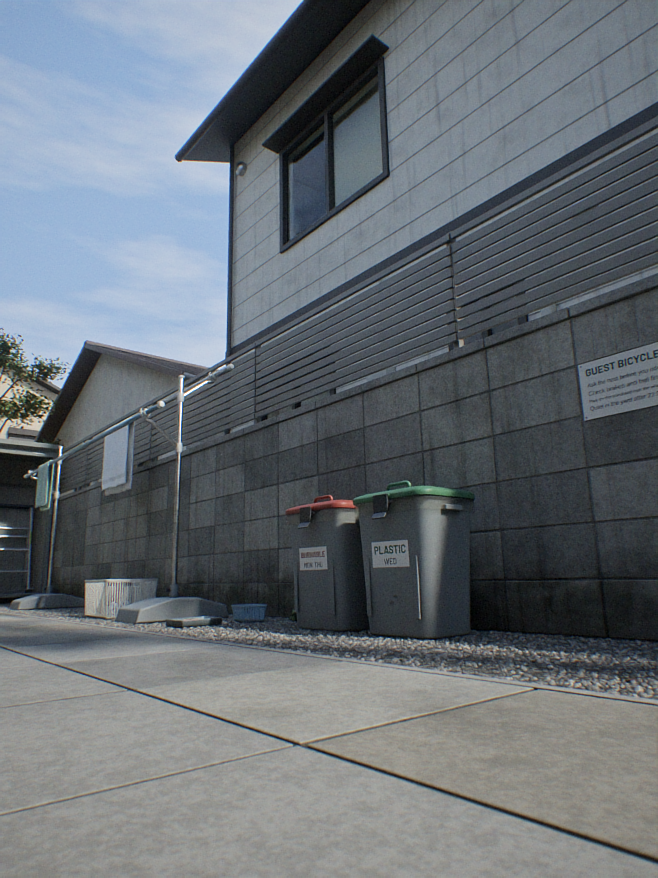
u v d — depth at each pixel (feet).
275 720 3.264
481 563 8.359
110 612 12.785
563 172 8.238
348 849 1.705
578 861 1.606
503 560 8.109
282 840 1.772
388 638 7.379
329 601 8.599
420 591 7.321
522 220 8.674
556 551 7.525
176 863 1.642
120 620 11.342
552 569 7.537
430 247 10.024
